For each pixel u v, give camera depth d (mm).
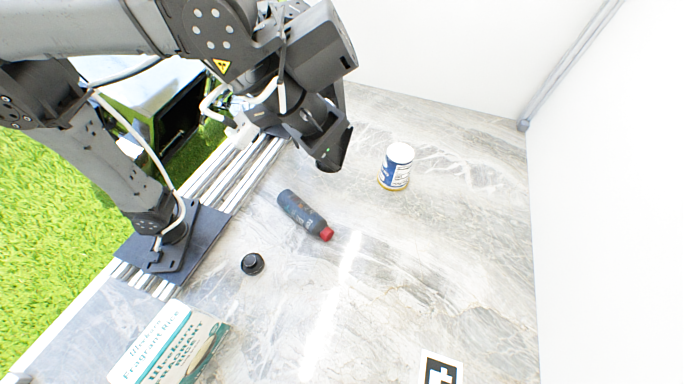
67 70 295
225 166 754
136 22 210
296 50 239
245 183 688
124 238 1452
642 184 400
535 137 793
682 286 309
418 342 503
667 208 353
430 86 929
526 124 858
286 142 805
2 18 205
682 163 353
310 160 776
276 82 251
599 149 514
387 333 511
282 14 244
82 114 314
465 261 602
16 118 264
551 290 519
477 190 725
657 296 331
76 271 1338
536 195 684
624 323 360
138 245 567
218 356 482
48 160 1740
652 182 386
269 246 612
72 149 322
